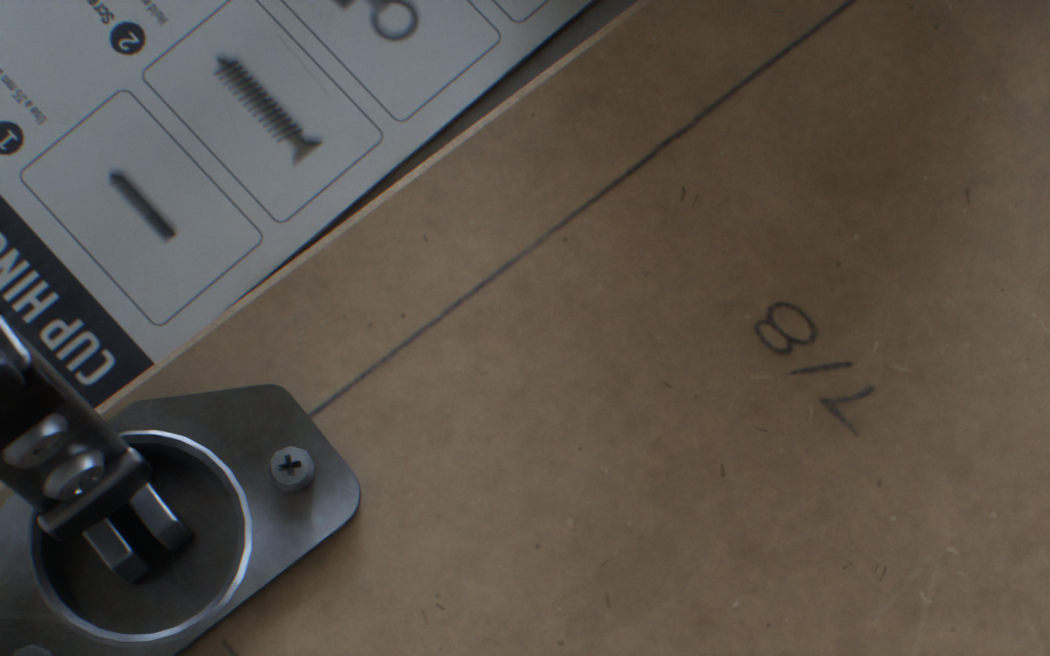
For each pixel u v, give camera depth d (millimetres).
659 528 346
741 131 358
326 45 379
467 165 356
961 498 348
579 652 342
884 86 360
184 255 371
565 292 353
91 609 351
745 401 350
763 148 358
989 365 352
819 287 354
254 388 346
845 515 347
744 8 362
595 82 359
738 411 349
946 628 344
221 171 374
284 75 377
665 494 347
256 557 341
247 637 341
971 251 355
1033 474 349
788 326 352
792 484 347
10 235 371
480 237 354
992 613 344
